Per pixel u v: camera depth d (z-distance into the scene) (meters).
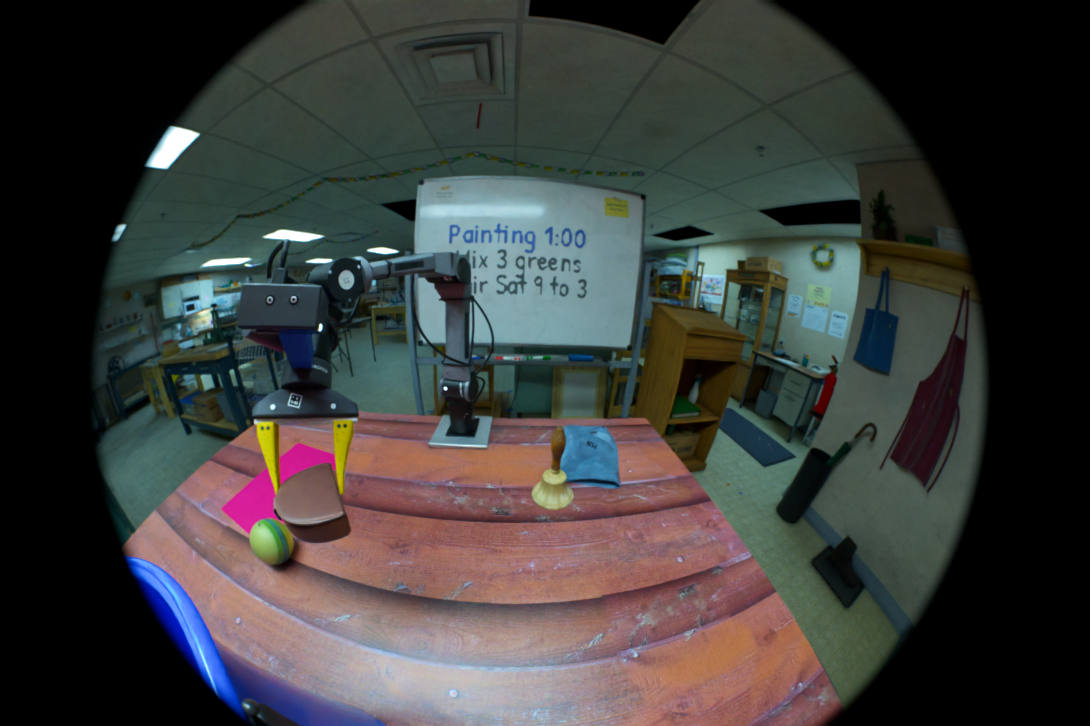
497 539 0.372
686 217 2.597
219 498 0.255
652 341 1.578
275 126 0.494
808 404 1.747
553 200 1.050
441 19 0.276
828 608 0.419
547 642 0.216
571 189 1.033
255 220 1.557
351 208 2.341
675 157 1.307
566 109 0.975
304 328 0.131
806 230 1.566
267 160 0.743
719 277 3.417
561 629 0.234
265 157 0.700
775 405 2.075
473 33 0.398
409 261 0.347
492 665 0.182
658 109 0.825
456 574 0.301
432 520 0.391
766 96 0.403
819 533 0.847
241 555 0.188
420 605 0.243
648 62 0.496
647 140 1.180
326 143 0.906
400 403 2.375
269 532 0.209
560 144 1.416
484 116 1.049
